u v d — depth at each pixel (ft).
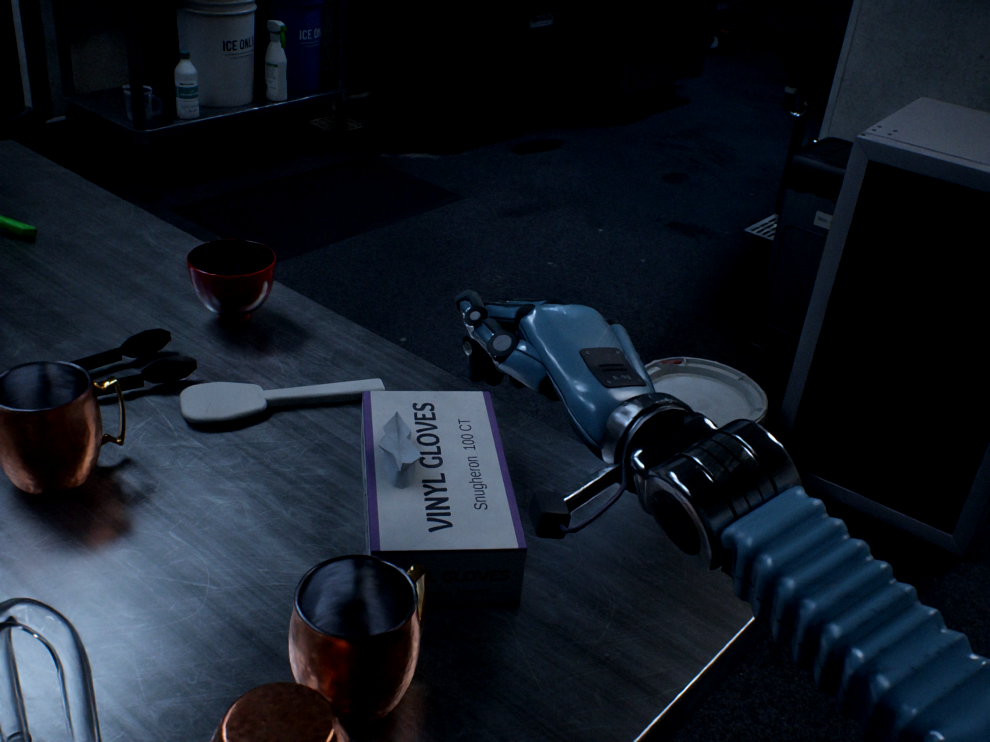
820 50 10.119
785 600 1.740
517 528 2.825
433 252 11.499
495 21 13.721
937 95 9.337
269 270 3.941
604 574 3.003
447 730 2.480
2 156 5.304
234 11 12.029
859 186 7.119
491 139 14.968
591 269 11.490
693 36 16.593
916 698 1.589
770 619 1.845
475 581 2.796
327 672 2.320
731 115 17.100
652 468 1.959
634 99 17.392
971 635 7.031
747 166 14.964
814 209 9.426
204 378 3.700
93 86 12.770
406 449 3.004
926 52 9.275
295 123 14.797
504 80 14.345
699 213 13.221
